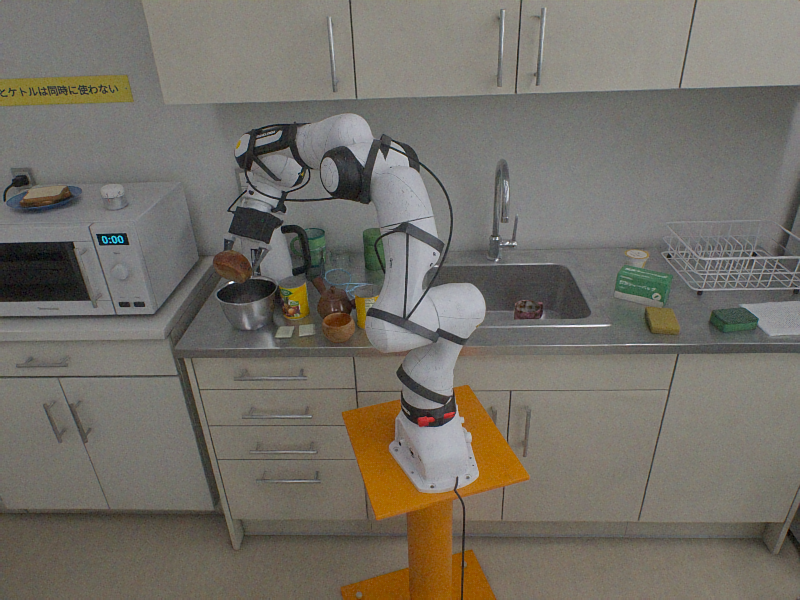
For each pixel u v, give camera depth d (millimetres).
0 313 1683
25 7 1693
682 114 1766
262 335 1568
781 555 1874
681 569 1843
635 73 1408
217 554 1957
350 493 1816
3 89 1806
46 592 1856
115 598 1829
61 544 2017
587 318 1578
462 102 1774
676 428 1639
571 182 1882
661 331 1496
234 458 1762
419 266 1100
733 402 1587
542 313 1872
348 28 1384
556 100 1761
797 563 1847
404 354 1504
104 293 1636
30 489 1980
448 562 1481
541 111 1778
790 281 1724
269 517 1884
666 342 1466
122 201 1644
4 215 1635
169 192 1775
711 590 1777
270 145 1329
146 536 2033
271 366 1589
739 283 1679
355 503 1837
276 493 1829
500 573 1855
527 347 1479
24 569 1934
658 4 1334
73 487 1967
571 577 1833
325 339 1538
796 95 1727
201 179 1926
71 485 1962
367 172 1106
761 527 1910
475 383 1590
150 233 1647
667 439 1660
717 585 1791
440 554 1439
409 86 1443
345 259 1981
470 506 1823
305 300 1629
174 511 2108
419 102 1779
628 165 1848
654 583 1805
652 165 1845
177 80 1457
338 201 1944
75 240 1559
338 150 1125
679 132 1792
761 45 1367
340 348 1503
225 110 1813
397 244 1103
